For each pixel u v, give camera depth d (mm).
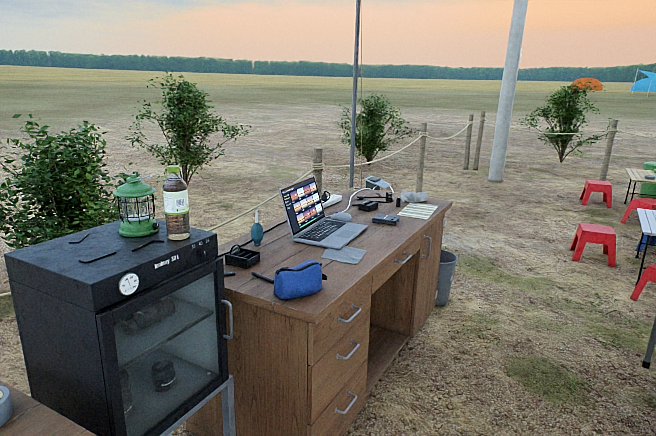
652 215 3839
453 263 3091
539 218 5188
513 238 4534
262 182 6572
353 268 1825
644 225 3578
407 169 7684
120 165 7471
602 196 6195
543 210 5499
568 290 3464
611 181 7086
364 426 2090
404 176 7156
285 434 1728
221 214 5079
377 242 2111
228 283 1675
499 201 5850
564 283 3579
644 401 2313
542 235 4638
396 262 2154
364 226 2274
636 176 5320
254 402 1770
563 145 8470
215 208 5293
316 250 2000
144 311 1378
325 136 11396
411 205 2699
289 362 1623
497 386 2381
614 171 7833
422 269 2603
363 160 8390
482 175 7340
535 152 9623
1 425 1020
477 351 2673
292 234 2087
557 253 4178
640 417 2205
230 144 9838
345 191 3003
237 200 5637
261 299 1569
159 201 5520
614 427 2136
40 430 1008
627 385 2425
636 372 2533
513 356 2636
